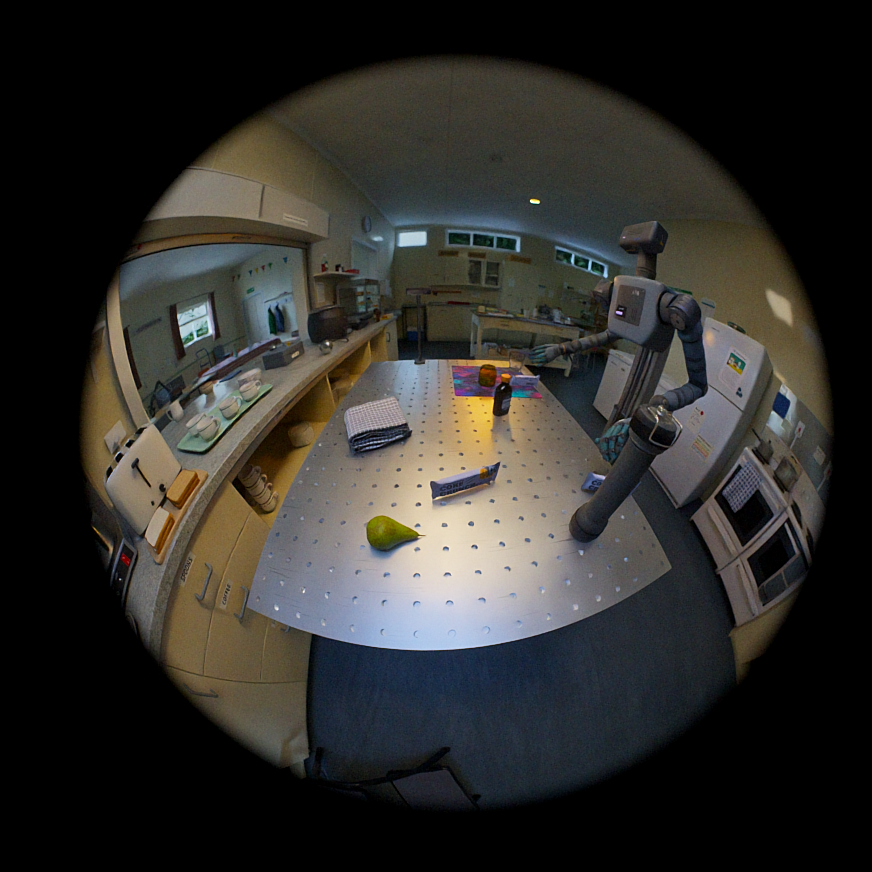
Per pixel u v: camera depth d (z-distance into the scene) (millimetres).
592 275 4159
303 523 359
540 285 4476
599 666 474
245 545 390
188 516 199
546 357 904
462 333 4827
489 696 454
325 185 860
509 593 288
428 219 3142
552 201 1765
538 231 3292
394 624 238
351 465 509
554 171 1001
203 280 1751
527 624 241
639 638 520
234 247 1613
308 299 1355
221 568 264
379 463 522
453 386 897
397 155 891
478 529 391
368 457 537
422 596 282
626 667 406
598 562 315
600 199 1240
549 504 437
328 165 690
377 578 298
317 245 1230
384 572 309
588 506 339
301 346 1082
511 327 2904
